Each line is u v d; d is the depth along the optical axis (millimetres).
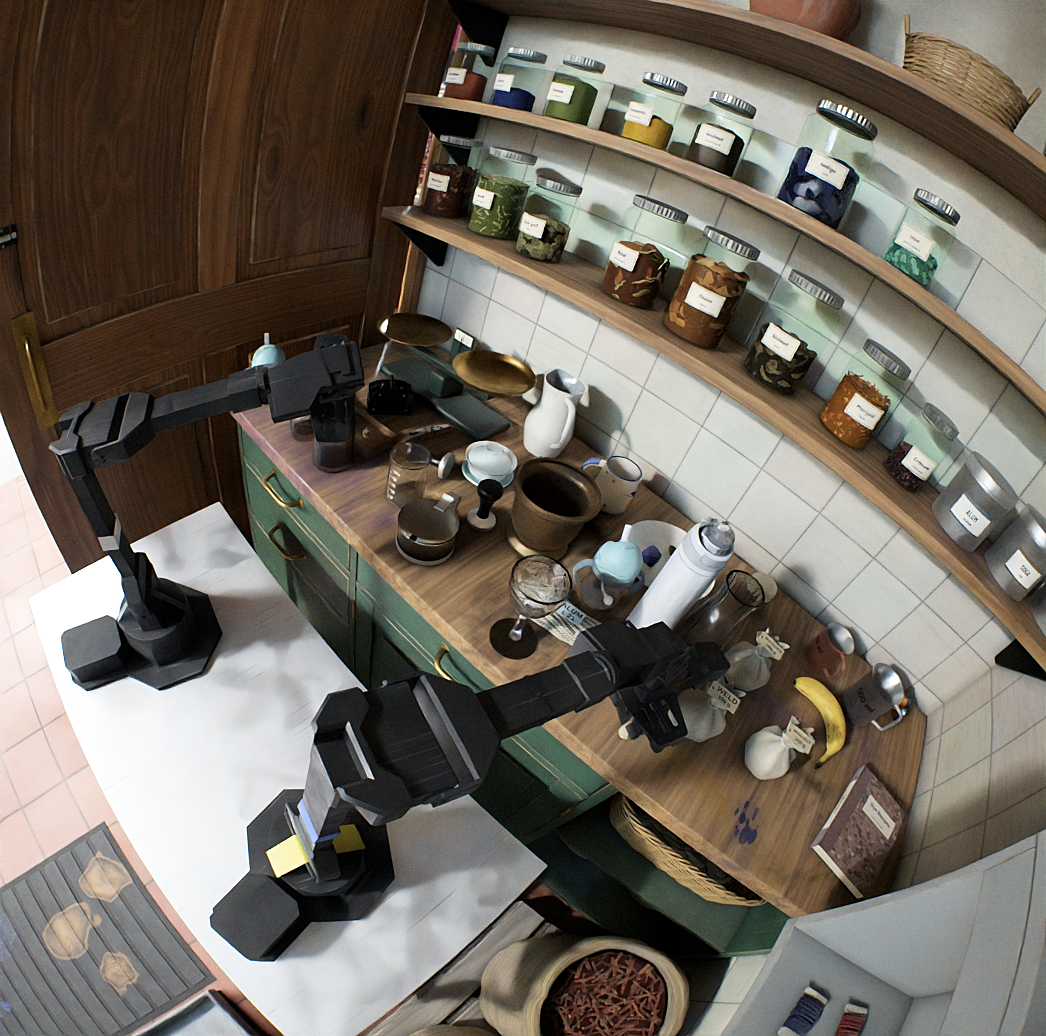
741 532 1045
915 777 718
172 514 1189
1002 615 520
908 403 700
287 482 997
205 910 471
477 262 1181
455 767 363
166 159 628
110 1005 574
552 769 803
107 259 670
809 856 588
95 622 660
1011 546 537
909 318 637
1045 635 502
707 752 701
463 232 937
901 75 321
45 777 950
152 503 1113
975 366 584
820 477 876
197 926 450
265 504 1148
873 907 309
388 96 870
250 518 1280
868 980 330
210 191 745
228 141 693
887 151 518
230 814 586
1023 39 203
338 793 299
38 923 636
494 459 975
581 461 1138
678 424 1041
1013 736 525
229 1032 590
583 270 921
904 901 281
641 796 640
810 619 965
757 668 760
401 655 994
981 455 583
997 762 526
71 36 304
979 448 630
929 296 457
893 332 668
